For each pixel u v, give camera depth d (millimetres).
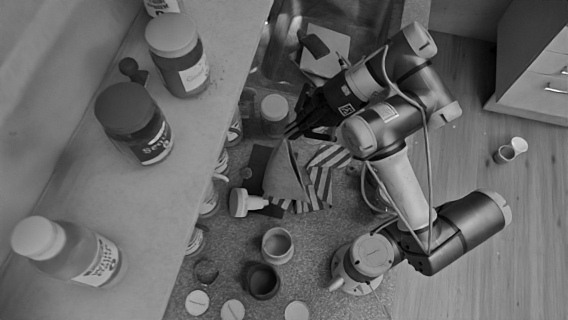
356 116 586
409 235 612
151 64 656
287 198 981
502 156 2151
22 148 510
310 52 1428
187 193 564
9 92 195
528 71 1863
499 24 2323
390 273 1002
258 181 1097
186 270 996
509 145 2114
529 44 1877
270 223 1050
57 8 213
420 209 603
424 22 1351
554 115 2093
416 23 601
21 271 516
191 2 715
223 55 667
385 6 1435
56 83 544
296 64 1473
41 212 549
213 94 634
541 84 1917
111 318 494
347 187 1096
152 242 534
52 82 536
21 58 197
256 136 1157
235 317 949
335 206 1073
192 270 996
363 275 828
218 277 979
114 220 546
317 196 1081
